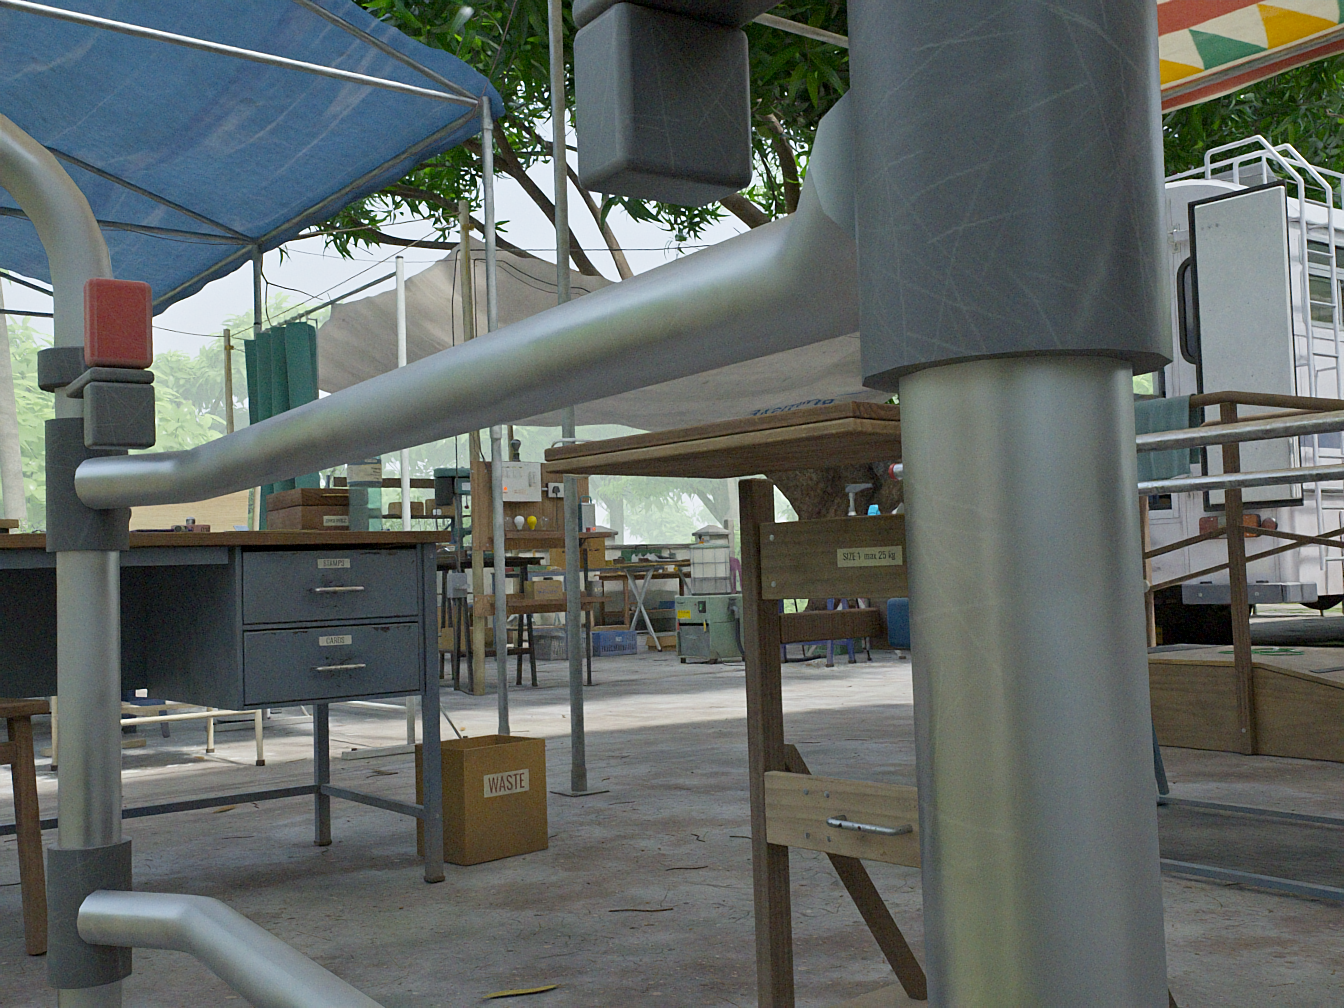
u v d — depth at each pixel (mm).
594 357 268
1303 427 2553
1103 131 136
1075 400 138
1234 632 4488
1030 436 137
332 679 2830
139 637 3190
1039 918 135
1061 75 135
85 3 5425
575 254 13502
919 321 139
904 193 141
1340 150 13169
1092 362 139
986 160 136
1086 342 134
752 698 1779
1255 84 11292
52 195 584
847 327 214
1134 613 141
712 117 205
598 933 2475
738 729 5683
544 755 3273
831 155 165
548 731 5859
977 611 139
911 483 147
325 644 2825
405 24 7395
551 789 4208
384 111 5881
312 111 5892
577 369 275
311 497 3159
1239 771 4139
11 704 2464
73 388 557
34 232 8068
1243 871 2782
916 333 139
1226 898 2590
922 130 139
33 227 7956
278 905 2795
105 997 576
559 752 5118
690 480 34473
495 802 3165
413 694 2942
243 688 2728
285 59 5029
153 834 3693
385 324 9554
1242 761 4341
